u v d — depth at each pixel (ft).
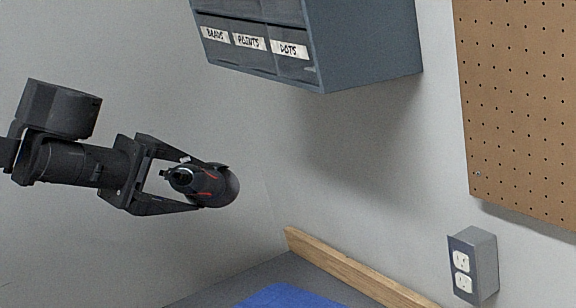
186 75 3.318
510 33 1.862
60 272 3.060
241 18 2.250
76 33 2.838
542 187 2.067
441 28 2.170
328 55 1.944
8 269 2.868
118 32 2.983
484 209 2.466
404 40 2.207
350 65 2.030
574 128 1.856
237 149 3.699
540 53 1.817
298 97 3.113
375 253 3.299
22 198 2.837
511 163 2.120
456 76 2.228
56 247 3.013
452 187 2.549
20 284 2.926
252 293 3.376
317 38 1.891
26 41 2.689
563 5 1.688
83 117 2.211
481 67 2.012
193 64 3.334
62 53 2.813
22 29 2.665
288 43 1.979
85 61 2.899
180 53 3.260
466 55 2.035
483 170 2.241
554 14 1.721
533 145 2.008
